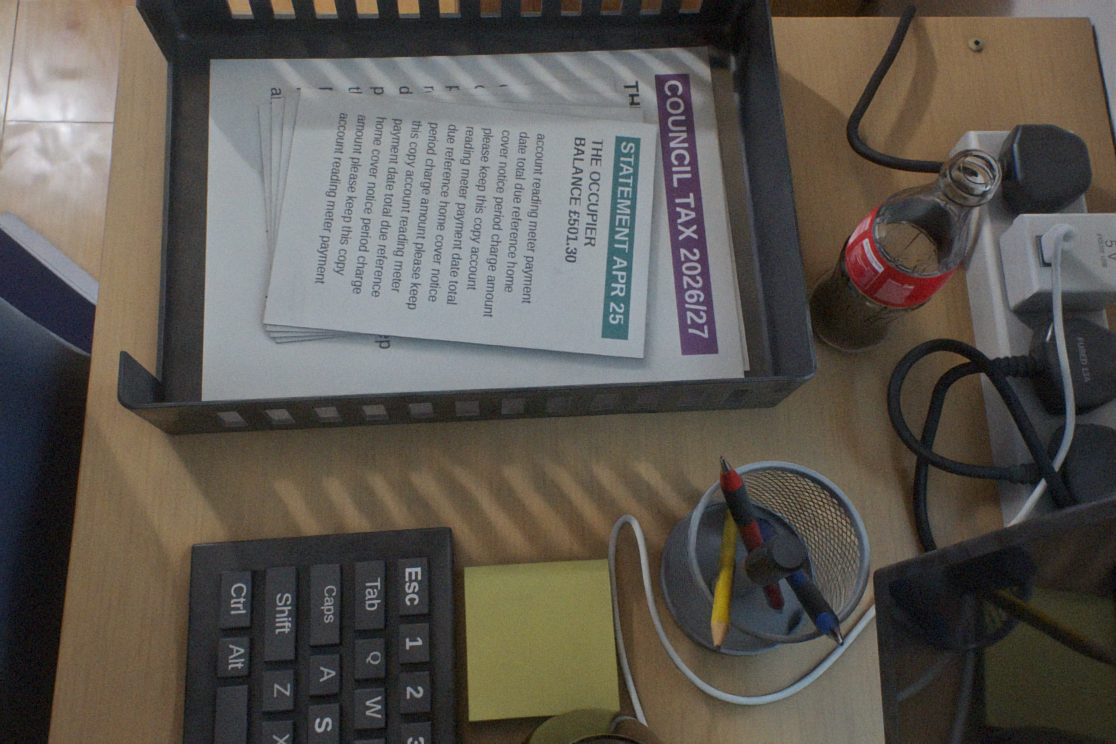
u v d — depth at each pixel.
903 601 0.474
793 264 0.598
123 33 0.680
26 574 0.646
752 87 0.664
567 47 0.692
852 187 0.680
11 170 1.448
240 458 0.607
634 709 0.578
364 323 0.623
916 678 0.459
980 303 0.647
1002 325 0.626
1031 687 0.376
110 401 0.613
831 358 0.646
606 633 0.581
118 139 0.659
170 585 0.585
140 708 0.567
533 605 0.583
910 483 0.626
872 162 0.653
